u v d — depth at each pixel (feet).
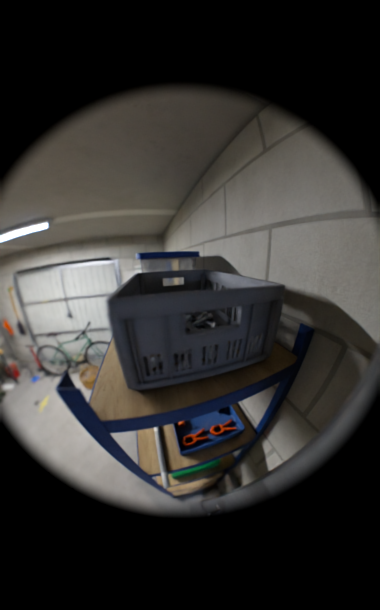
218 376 0.775
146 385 0.652
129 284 0.977
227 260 1.718
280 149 0.659
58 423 3.784
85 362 7.195
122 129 0.870
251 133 0.826
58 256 6.283
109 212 3.346
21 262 5.576
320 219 0.600
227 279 1.320
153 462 0.993
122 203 2.900
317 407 0.636
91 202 2.529
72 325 7.611
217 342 0.704
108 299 0.517
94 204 2.666
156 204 3.198
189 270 1.843
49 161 0.951
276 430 0.970
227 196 1.484
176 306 0.569
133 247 7.359
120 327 0.539
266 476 0.333
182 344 0.656
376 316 0.358
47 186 1.442
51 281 6.594
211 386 0.707
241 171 1.147
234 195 1.356
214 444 1.164
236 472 1.550
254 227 1.182
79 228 4.307
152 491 2.169
